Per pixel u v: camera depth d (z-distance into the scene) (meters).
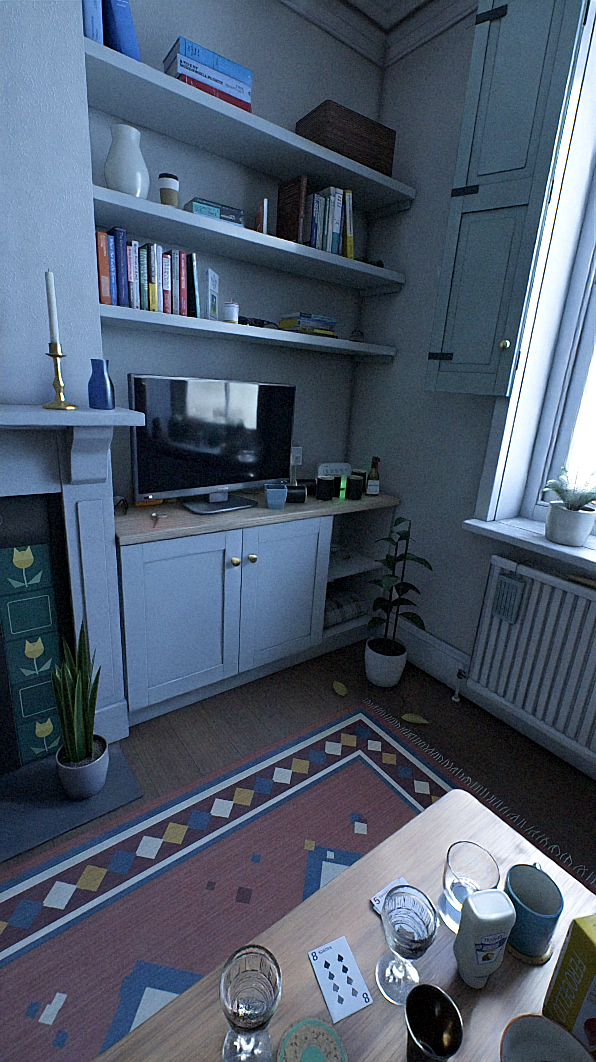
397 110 1.963
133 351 1.710
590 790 1.605
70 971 1.023
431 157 1.866
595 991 0.568
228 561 1.744
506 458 1.780
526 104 1.385
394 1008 0.650
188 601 1.697
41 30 1.072
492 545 1.875
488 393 1.610
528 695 1.722
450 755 1.717
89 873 1.224
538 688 1.693
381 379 2.228
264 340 1.823
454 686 2.092
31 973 1.015
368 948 0.717
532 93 1.371
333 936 0.730
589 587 1.539
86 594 1.453
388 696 2.022
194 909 1.159
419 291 1.993
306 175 1.803
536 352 1.691
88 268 1.257
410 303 2.038
